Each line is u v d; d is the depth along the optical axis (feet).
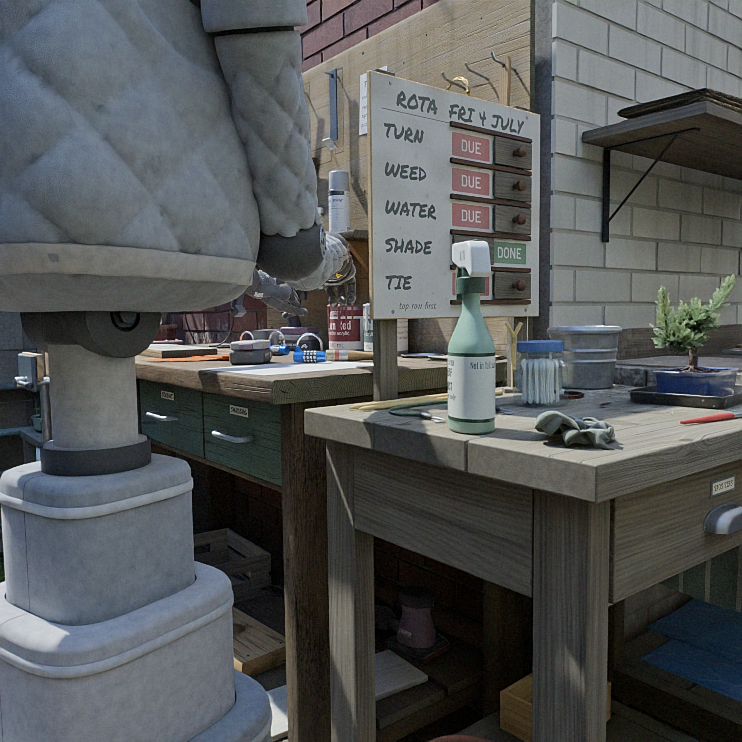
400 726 4.349
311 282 2.994
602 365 3.983
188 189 2.291
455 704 4.652
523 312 4.157
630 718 4.102
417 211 3.588
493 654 4.699
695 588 3.897
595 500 2.066
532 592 2.423
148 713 2.524
